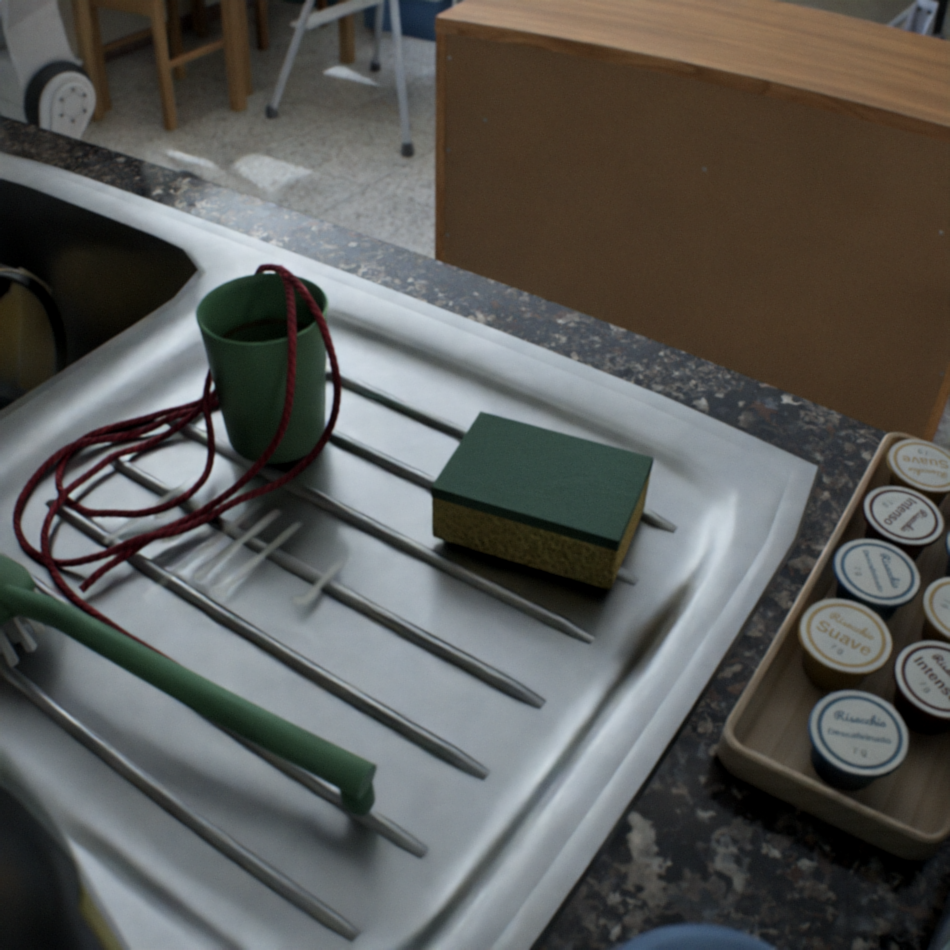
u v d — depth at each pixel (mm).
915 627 475
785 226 1485
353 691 452
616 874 384
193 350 642
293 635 481
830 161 1393
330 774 384
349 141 3052
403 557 522
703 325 1652
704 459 569
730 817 403
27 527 529
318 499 547
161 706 447
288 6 4179
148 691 452
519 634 485
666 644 469
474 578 507
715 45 1464
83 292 845
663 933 219
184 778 419
